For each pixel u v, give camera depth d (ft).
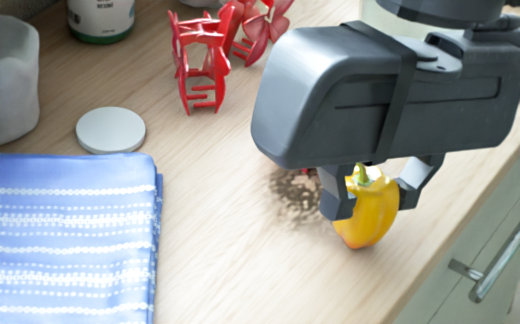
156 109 2.628
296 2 3.053
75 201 2.300
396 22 3.021
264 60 2.824
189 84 2.716
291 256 2.291
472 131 2.233
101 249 2.201
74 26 2.786
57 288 2.118
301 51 1.921
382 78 1.982
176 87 2.702
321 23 2.982
